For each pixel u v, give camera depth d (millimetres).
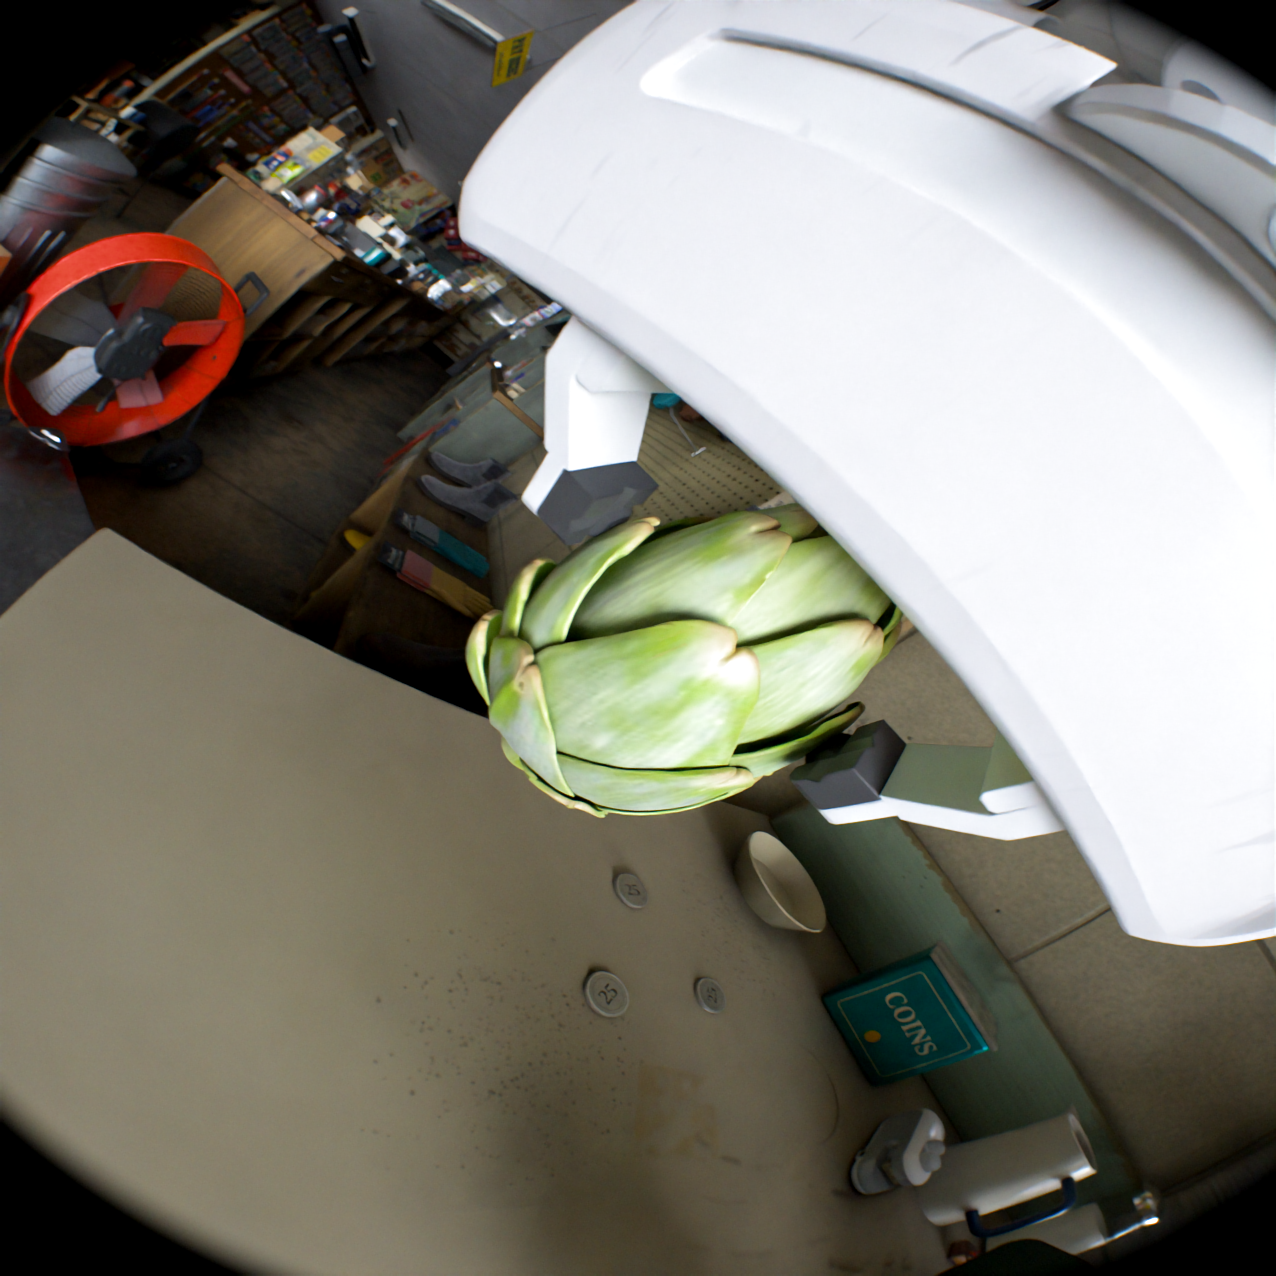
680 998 177
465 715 236
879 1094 185
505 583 1202
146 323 520
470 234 53
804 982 264
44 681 68
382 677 204
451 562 1135
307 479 1746
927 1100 204
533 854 195
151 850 72
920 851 385
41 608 74
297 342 1785
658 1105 109
